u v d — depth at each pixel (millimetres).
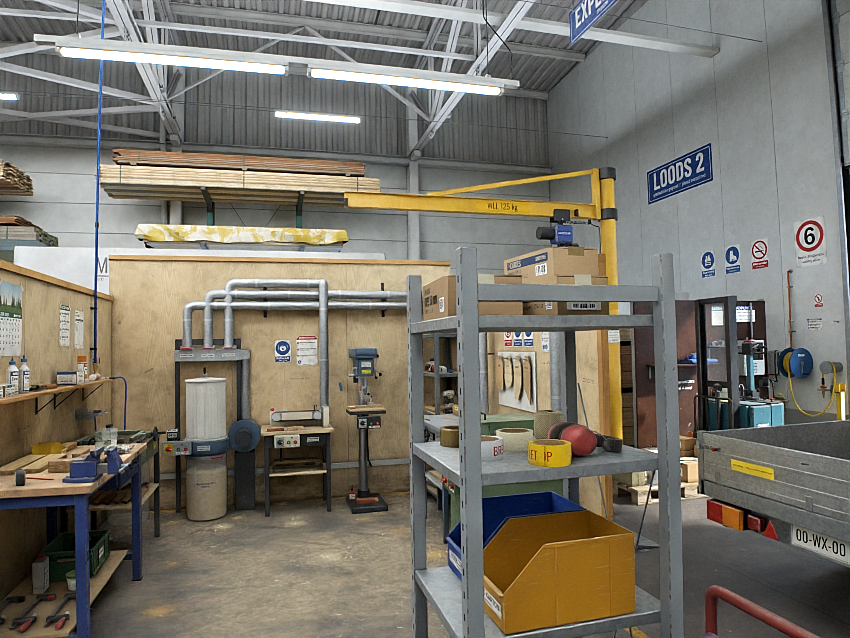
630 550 1383
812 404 7037
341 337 5864
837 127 6547
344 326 5878
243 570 3871
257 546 4348
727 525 3249
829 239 6798
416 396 1719
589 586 1350
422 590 1604
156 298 5429
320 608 3289
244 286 5500
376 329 5961
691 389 6920
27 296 3451
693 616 3075
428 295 1626
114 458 2748
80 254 6357
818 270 6950
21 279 3366
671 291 1394
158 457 4606
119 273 5355
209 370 5520
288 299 5747
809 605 3135
